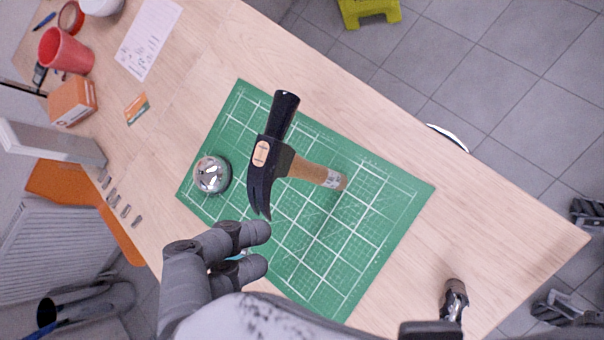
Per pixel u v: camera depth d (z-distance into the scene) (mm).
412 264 484
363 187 524
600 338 50
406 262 488
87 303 1819
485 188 453
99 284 2266
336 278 528
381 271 502
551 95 1253
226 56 681
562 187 1209
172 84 742
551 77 1259
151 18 796
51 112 856
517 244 430
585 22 1230
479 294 443
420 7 1503
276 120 290
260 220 165
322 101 575
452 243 464
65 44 797
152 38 787
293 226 570
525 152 1270
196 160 683
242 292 81
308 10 1762
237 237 154
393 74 1526
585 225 1082
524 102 1289
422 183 486
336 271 529
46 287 1792
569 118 1221
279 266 574
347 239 526
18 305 1810
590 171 1179
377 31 1581
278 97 288
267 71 632
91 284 2221
